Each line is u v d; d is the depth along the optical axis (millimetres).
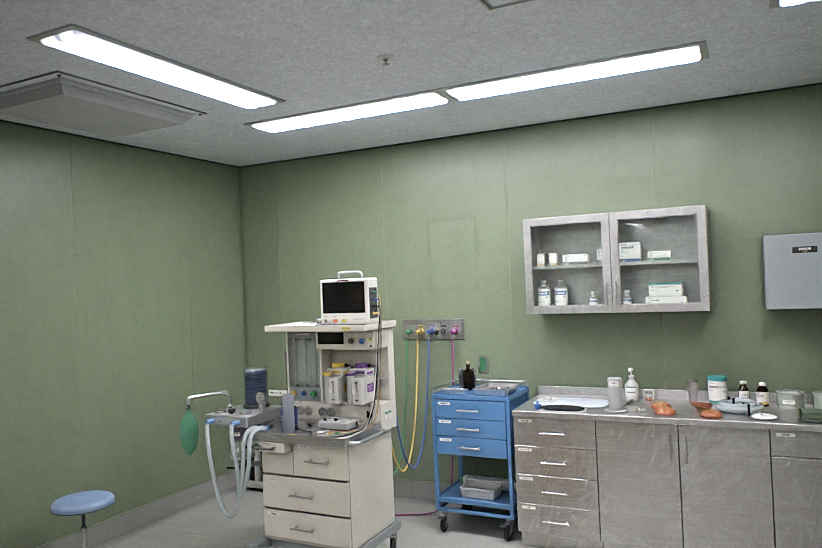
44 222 4225
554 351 4662
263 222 5765
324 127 4553
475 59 3275
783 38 3161
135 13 2569
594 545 4038
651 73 3630
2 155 4004
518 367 4776
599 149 4519
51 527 4177
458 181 4970
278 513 3867
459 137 4964
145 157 4961
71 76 3248
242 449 3808
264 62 3189
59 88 3295
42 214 4215
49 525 4166
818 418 3478
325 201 5485
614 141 4475
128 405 4730
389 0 2548
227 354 5643
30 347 4107
